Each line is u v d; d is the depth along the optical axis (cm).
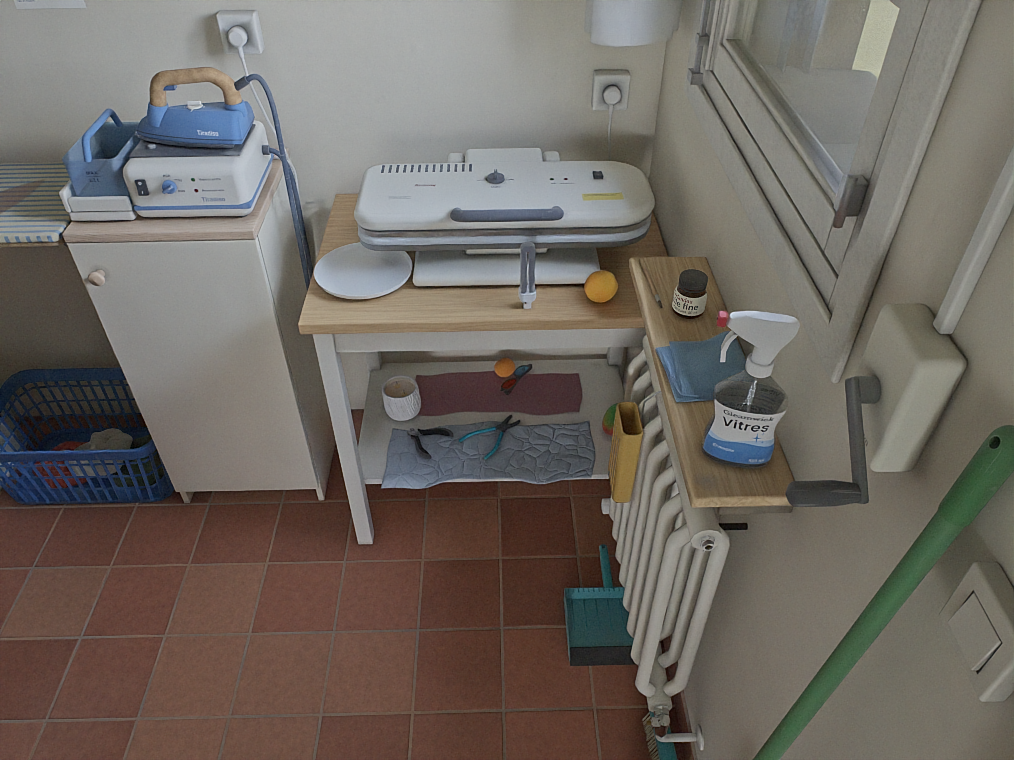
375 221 155.3
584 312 158.3
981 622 60.4
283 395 189.6
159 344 178.2
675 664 173.9
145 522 213.7
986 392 62.9
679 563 145.8
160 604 194.4
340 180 194.5
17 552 206.3
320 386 217.3
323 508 217.2
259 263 164.3
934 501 70.7
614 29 152.1
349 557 204.8
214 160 155.3
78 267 163.9
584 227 158.4
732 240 129.0
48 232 158.9
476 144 189.0
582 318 156.8
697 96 144.3
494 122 185.4
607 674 180.0
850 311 84.2
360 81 178.2
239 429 197.0
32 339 225.4
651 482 137.9
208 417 194.0
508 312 158.4
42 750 167.4
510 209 149.2
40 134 184.6
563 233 158.3
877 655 81.9
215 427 196.4
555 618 191.0
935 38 67.0
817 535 96.9
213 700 175.7
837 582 91.4
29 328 222.8
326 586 198.2
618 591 193.1
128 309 171.4
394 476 196.5
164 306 171.1
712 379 116.5
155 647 185.6
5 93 177.9
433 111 183.3
